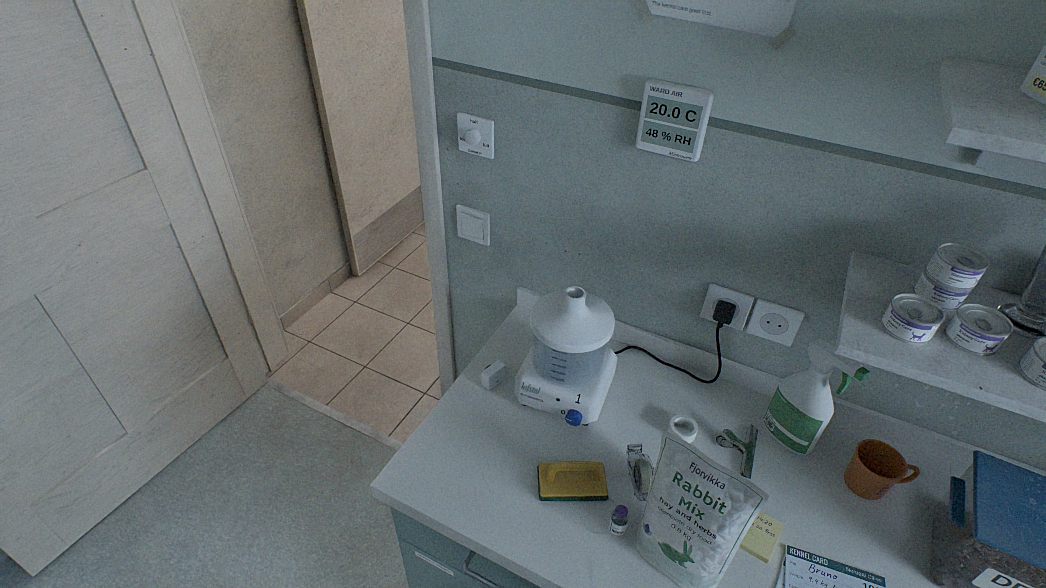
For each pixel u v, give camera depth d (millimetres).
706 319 1186
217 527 1903
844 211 939
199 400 2091
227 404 2214
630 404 1181
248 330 2242
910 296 824
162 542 1861
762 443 1118
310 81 2293
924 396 1058
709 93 914
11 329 1499
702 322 1195
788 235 1005
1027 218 828
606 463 1076
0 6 1268
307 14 2114
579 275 1277
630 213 1127
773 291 1080
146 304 1802
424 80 1158
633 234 1151
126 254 1695
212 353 2088
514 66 1065
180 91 1707
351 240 2747
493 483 1039
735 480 769
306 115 2330
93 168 1540
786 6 816
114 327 1737
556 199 1190
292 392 2331
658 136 987
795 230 994
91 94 1478
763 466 1079
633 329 1275
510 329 1338
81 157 1506
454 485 1034
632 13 918
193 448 2127
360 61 2426
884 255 949
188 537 1876
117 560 1815
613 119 1033
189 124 1764
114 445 1854
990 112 626
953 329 800
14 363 1532
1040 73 649
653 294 1212
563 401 1095
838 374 1116
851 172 901
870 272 921
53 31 1365
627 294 1245
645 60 950
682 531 840
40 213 1468
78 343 1646
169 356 1937
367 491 2014
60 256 1529
